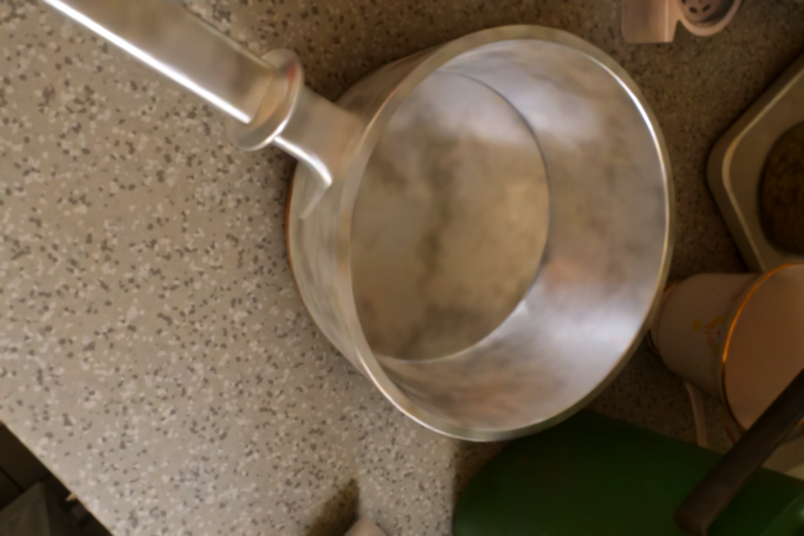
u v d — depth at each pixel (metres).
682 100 0.454
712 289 0.426
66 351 0.321
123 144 0.317
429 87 0.371
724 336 0.393
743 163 0.479
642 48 0.433
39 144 0.303
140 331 0.333
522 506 0.385
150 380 0.338
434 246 0.387
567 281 0.400
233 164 0.339
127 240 0.324
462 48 0.290
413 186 0.376
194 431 0.351
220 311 0.348
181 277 0.337
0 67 0.293
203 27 0.244
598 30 0.417
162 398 0.342
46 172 0.306
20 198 0.303
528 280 0.418
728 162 0.448
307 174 0.311
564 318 0.390
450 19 0.376
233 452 0.362
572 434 0.414
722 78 0.465
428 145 0.376
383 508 0.406
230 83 0.254
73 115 0.307
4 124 0.297
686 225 0.472
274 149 0.347
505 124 0.394
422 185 0.378
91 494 0.335
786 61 0.488
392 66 0.321
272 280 0.356
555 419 0.342
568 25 0.408
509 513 0.387
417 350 0.393
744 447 0.318
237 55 0.253
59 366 0.320
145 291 0.331
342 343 0.309
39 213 0.307
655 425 0.489
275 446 0.371
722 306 0.409
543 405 0.349
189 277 0.339
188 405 0.348
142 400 0.338
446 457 0.419
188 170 0.331
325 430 0.382
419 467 0.412
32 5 0.294
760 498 0.319
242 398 0.359
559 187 0.406
